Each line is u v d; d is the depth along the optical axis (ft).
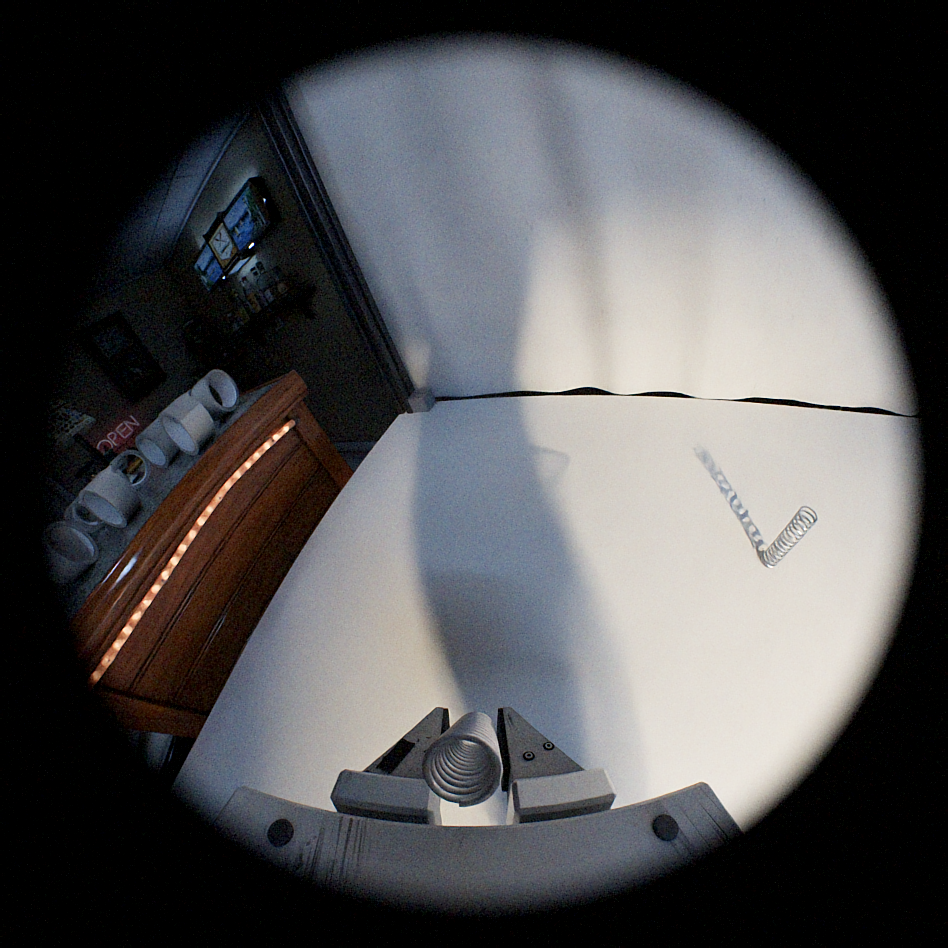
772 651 0.508
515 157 0.816
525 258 1.155
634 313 1.166
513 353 1.600
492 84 0.593
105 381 3.603
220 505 1.253
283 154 0.803
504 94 0.621
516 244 1.111
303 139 0.801
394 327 1.703
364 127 0.786
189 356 5.444
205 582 1.139
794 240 0.614
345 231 1.246
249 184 2.484
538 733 0.266
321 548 1.322
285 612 1.095
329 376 5.756
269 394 1.347
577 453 1.285
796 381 0.996
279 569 1.602
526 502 1.181
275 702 0.789
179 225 3.287
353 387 5.792
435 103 0.670
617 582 0.844
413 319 1.610
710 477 0.974
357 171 0.959
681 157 0.598
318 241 1.158
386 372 1.799
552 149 0.758
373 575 1.131
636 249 0.955
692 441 1.124
